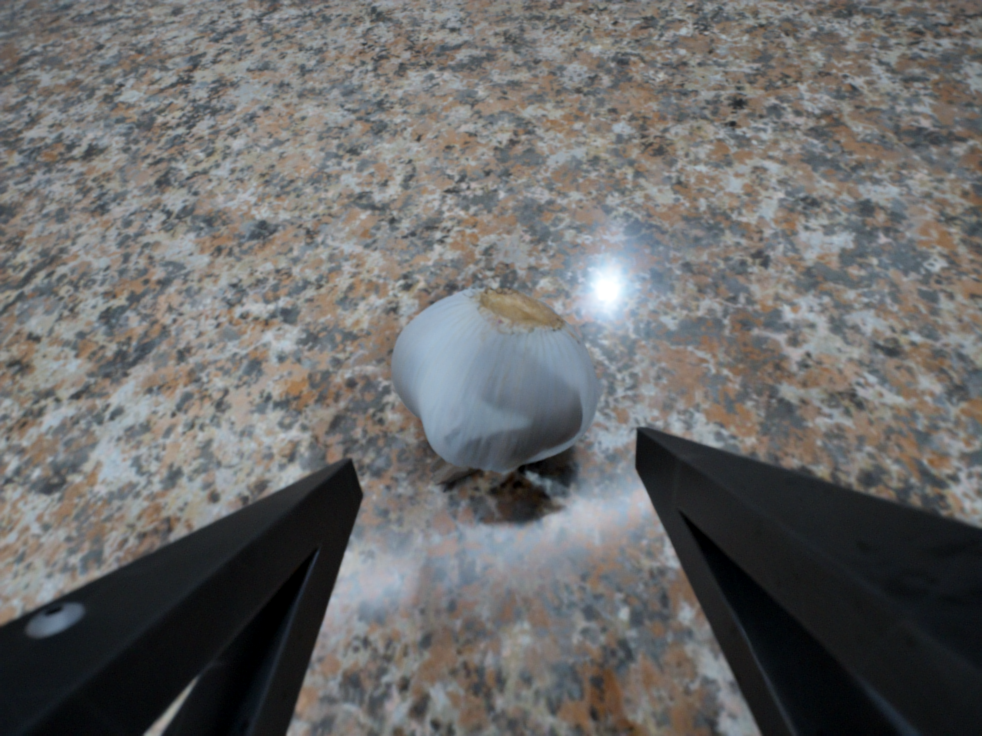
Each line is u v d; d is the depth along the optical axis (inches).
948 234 6.59
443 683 4.29
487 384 3.93
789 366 5.71
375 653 4.46
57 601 2.07
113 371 6.52
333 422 5.81
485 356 3.98
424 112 9.34
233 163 8.94
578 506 5.03
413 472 5.38
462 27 11.15
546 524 4.96
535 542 4.87
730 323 6.11
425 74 10.12
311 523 3.09
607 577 4.64
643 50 9.91
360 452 5.57
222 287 7.21
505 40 10.64
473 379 3.95
